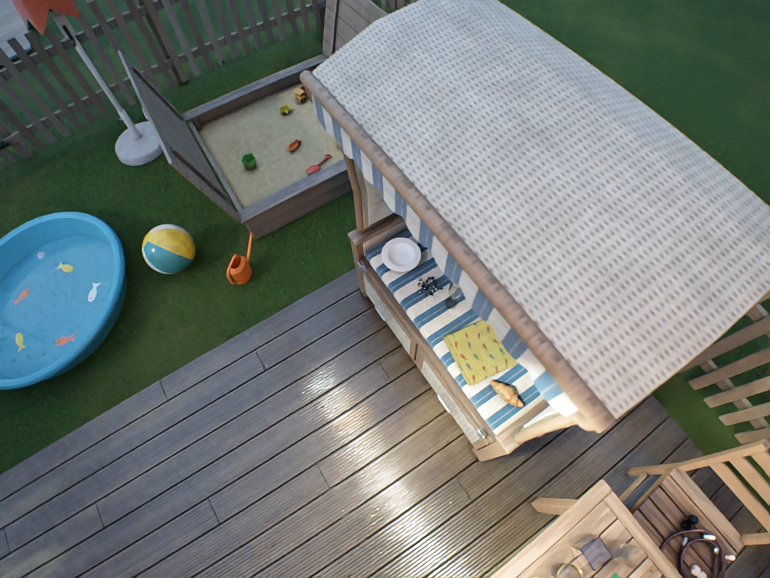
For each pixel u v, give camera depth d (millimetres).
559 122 922
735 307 713
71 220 2615
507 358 1777
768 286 721
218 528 1944
